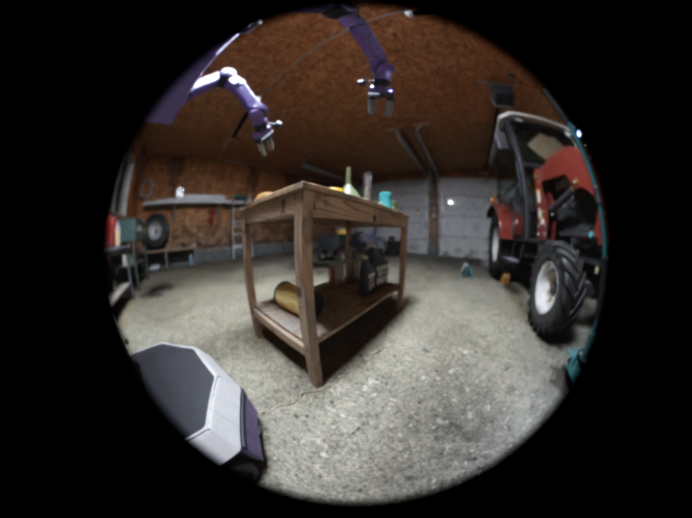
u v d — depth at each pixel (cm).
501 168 204.3
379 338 88.3
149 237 149.9
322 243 329.6
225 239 339.9
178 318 69.0
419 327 97.7
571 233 46.9
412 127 236.8
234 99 119.1
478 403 32.8
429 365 62.0
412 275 235.2
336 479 12.5
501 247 160.3
